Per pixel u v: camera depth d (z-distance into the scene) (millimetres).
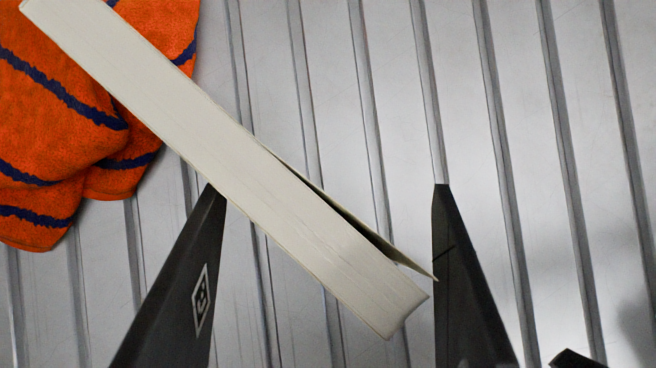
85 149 302
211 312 148
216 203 149
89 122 294
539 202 351
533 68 357
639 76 354
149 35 322
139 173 344
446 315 134
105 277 357
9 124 310
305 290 352
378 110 358
